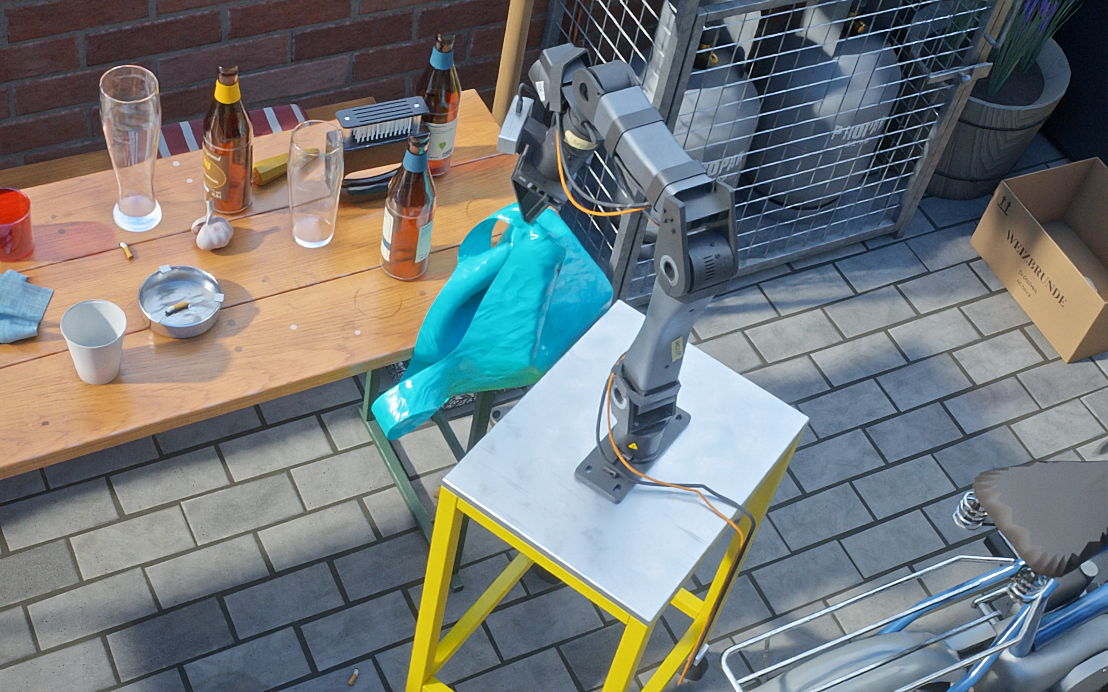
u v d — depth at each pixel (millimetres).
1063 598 2453
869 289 3464
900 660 2172
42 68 2649
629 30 3274
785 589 2917
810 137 3116
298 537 2823
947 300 3479
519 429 2121
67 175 2653
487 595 2573
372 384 2903
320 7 2834
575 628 2792
